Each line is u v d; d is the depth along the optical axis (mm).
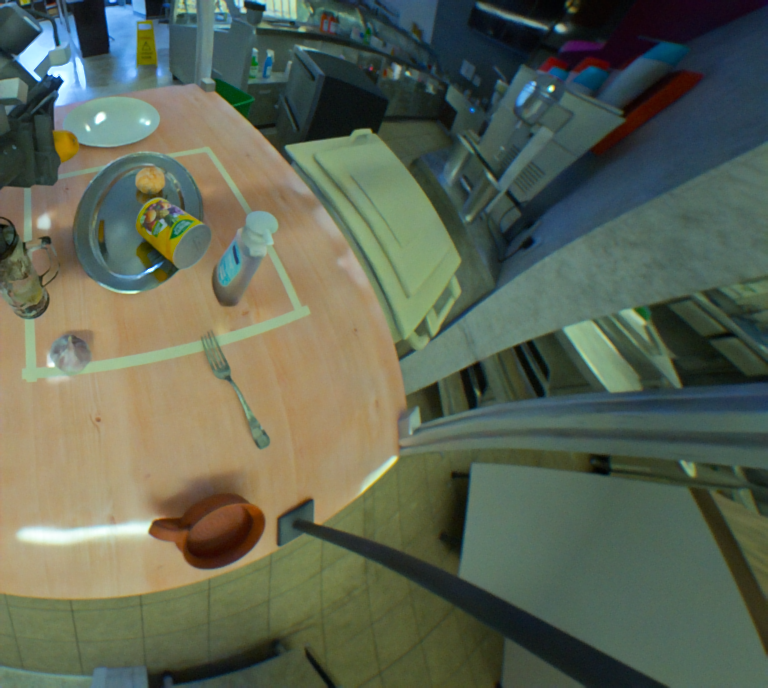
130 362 349
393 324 234
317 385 242
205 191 515
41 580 151
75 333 395
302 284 344
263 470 199
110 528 204
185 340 350
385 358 200
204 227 363
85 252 468
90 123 745
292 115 1415
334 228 381
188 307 380
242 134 606
